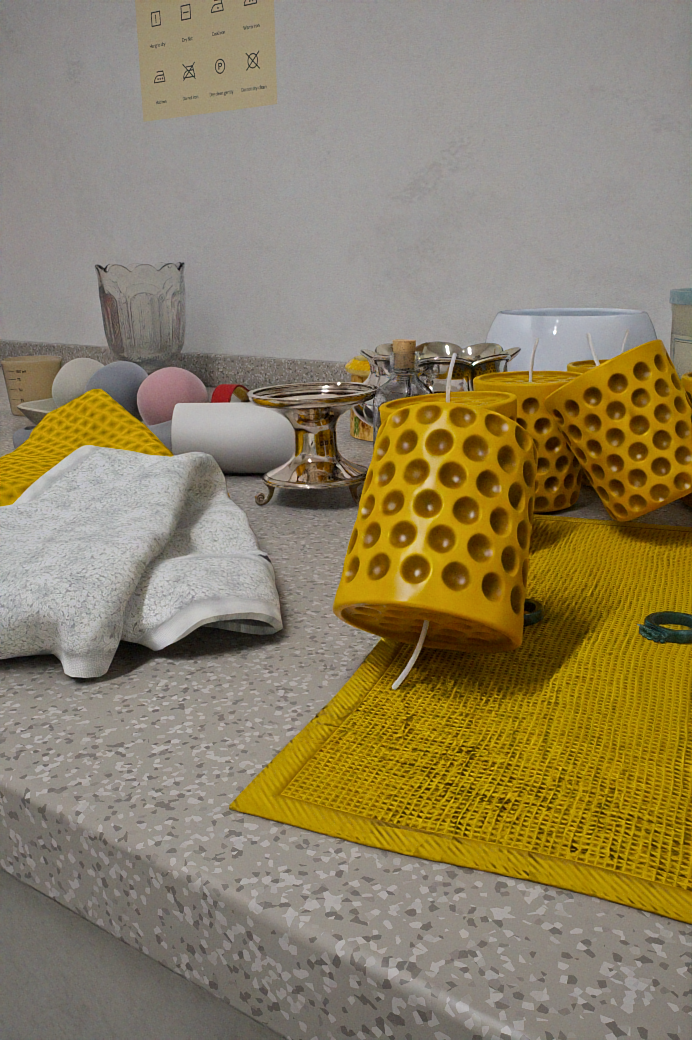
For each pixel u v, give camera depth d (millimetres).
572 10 810
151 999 316
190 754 299
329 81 966
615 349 694
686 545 500
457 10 870
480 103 877
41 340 1338
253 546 466
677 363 662
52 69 1199
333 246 1010
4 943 369
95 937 328
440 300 949
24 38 1216
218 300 1124
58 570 360
